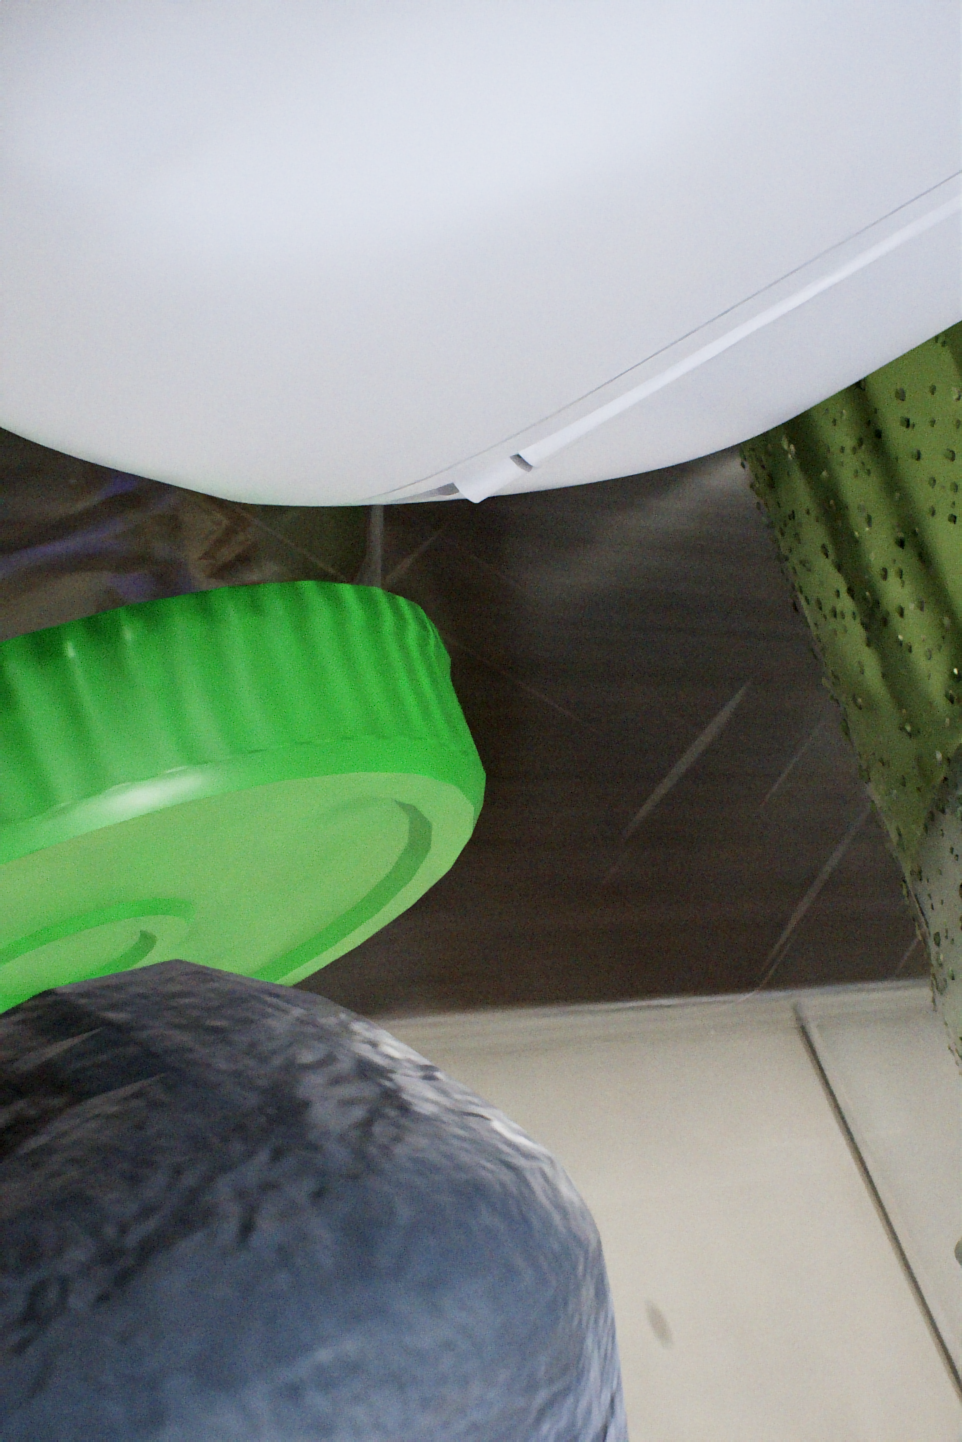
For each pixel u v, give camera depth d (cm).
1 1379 6.8
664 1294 46.6
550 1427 7.4
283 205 19.0
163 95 18.4
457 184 19.1
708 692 51.5
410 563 47.3
